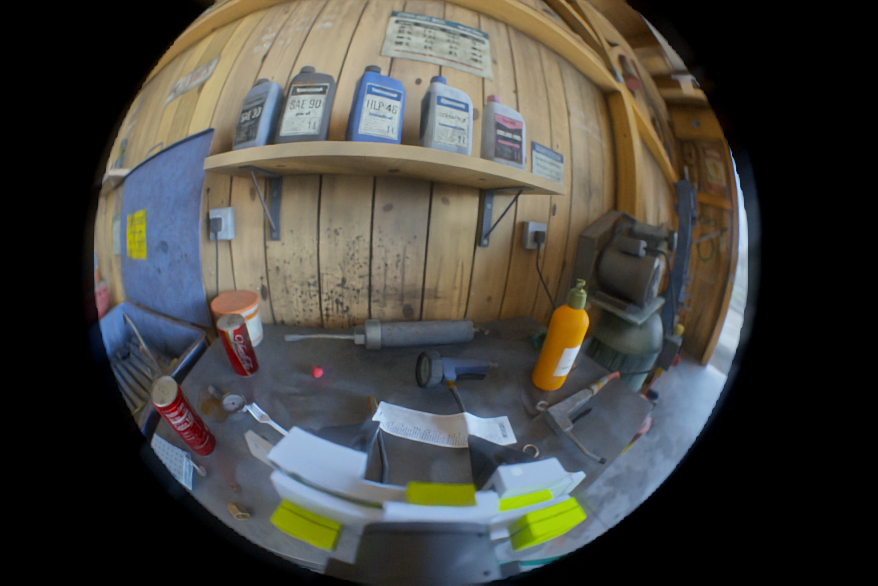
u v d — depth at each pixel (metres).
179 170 0.269
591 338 0.532
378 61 0.420
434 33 0.417
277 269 0.494
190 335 0.317
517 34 0.462
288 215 0.473
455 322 0.515
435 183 0.548
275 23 0.251
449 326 0.501
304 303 0.533
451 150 0.390
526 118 0.562
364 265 0.551
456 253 0.607
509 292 0.687
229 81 0.290
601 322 0.515
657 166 0.966
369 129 0.340
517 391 0.346
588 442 0.176
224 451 0.105
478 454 0.101
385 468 0.181
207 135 0.287
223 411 0.175
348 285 0.552
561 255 0.723
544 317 0.774
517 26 0.434
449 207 0.572
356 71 0.415
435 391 0.356
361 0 0.308
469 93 0.504
